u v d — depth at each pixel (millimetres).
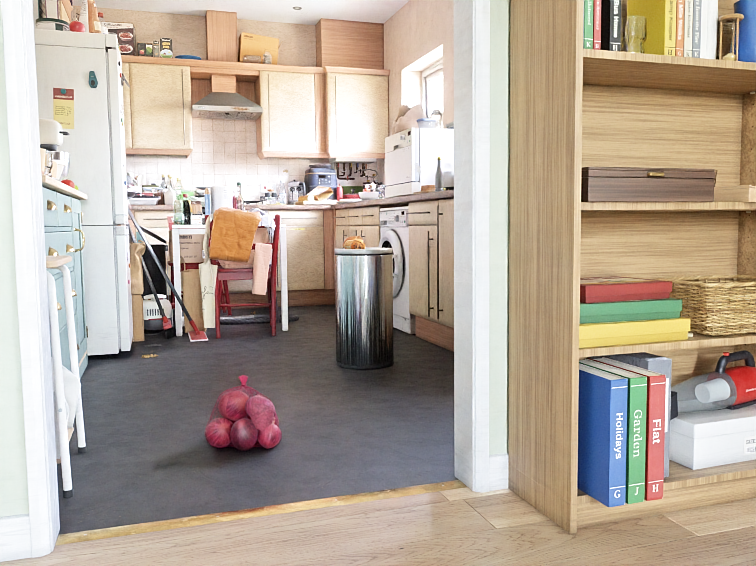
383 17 6421
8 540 1518
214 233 4364
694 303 1809
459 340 1935
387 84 6507
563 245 1604
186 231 4590
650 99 1942
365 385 3148
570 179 1567
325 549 1558
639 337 1693
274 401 2878
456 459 1985
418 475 2011
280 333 4701
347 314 3493
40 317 1518
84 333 3591
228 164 6483
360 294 3461
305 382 3222
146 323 4749
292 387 3125
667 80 1831
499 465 1892
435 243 4002
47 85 3654
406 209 4482
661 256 1995
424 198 4057
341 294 3510
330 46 6467
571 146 1559
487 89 1792
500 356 1884
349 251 3457
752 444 1851
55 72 3661
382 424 2530
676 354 2039
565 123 1578
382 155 6555
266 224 4443
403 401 2856
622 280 1804
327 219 6237
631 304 1696
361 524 1687
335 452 2223
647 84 1881
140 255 4458
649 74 1754
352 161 6589
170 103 5987
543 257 1688
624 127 1922
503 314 1877
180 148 6046
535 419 1753
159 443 2335
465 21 1824
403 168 4639
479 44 1780
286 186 6670
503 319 1878
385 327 3522
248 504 1815
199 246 5375
